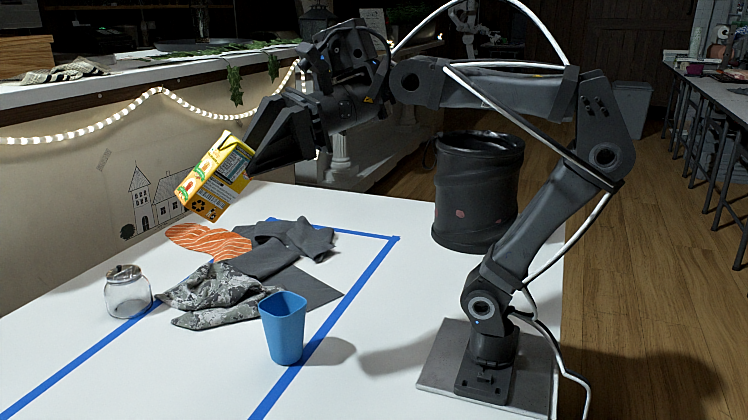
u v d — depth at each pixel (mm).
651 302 2245
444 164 1118
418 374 770
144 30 4365
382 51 3674
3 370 776
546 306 942
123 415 691
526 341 829
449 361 784
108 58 1384
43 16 3725
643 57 5744
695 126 3736
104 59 1372
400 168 4113
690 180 3628
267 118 671
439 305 947
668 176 3908
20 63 1163
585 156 596
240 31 5925
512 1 636
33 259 1133
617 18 5691
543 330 872
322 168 3179
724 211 3238
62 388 740
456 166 1090
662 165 4179
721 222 3072
